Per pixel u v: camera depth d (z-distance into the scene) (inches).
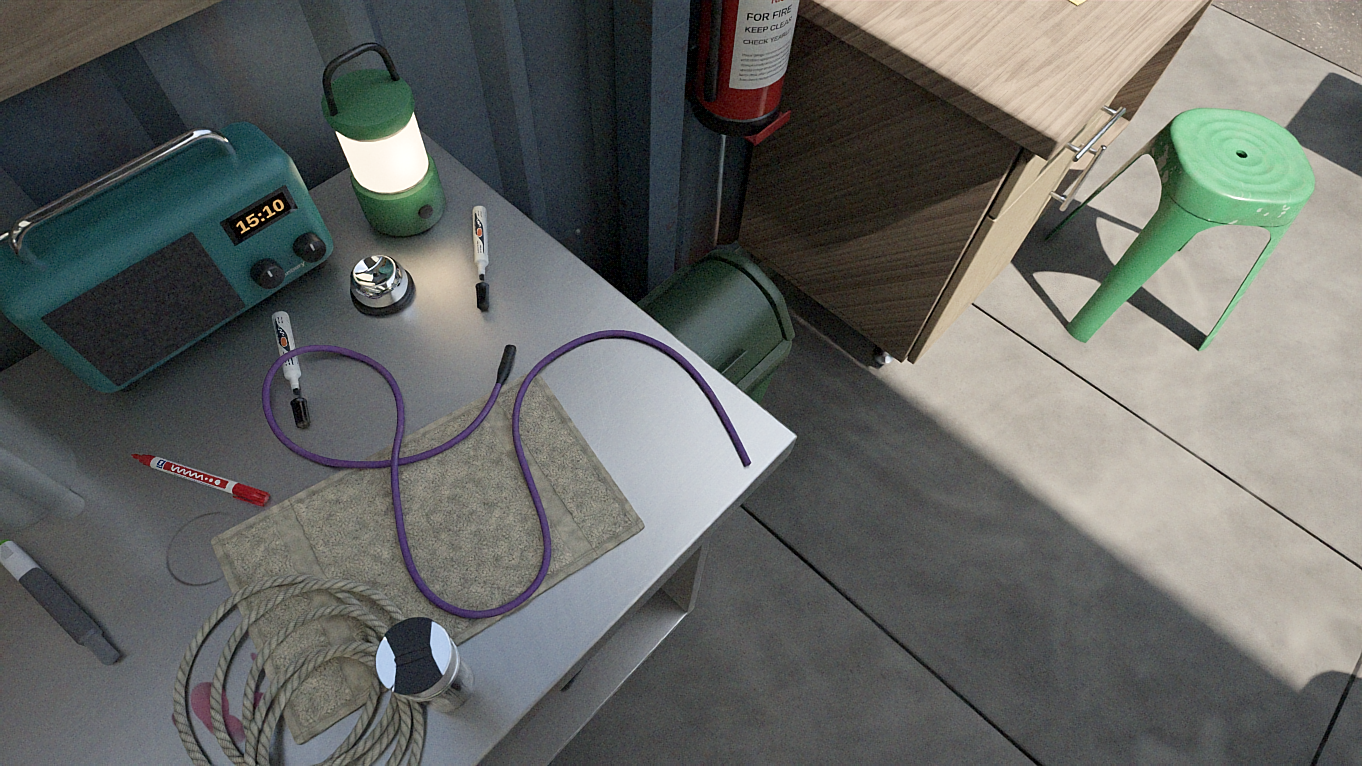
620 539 27.53
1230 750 56.62
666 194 52.97
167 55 27.87
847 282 65.65
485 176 45.71
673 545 27.67
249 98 32.12
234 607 25.88
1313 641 60.93
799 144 59.36
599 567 27.15
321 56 33.32
